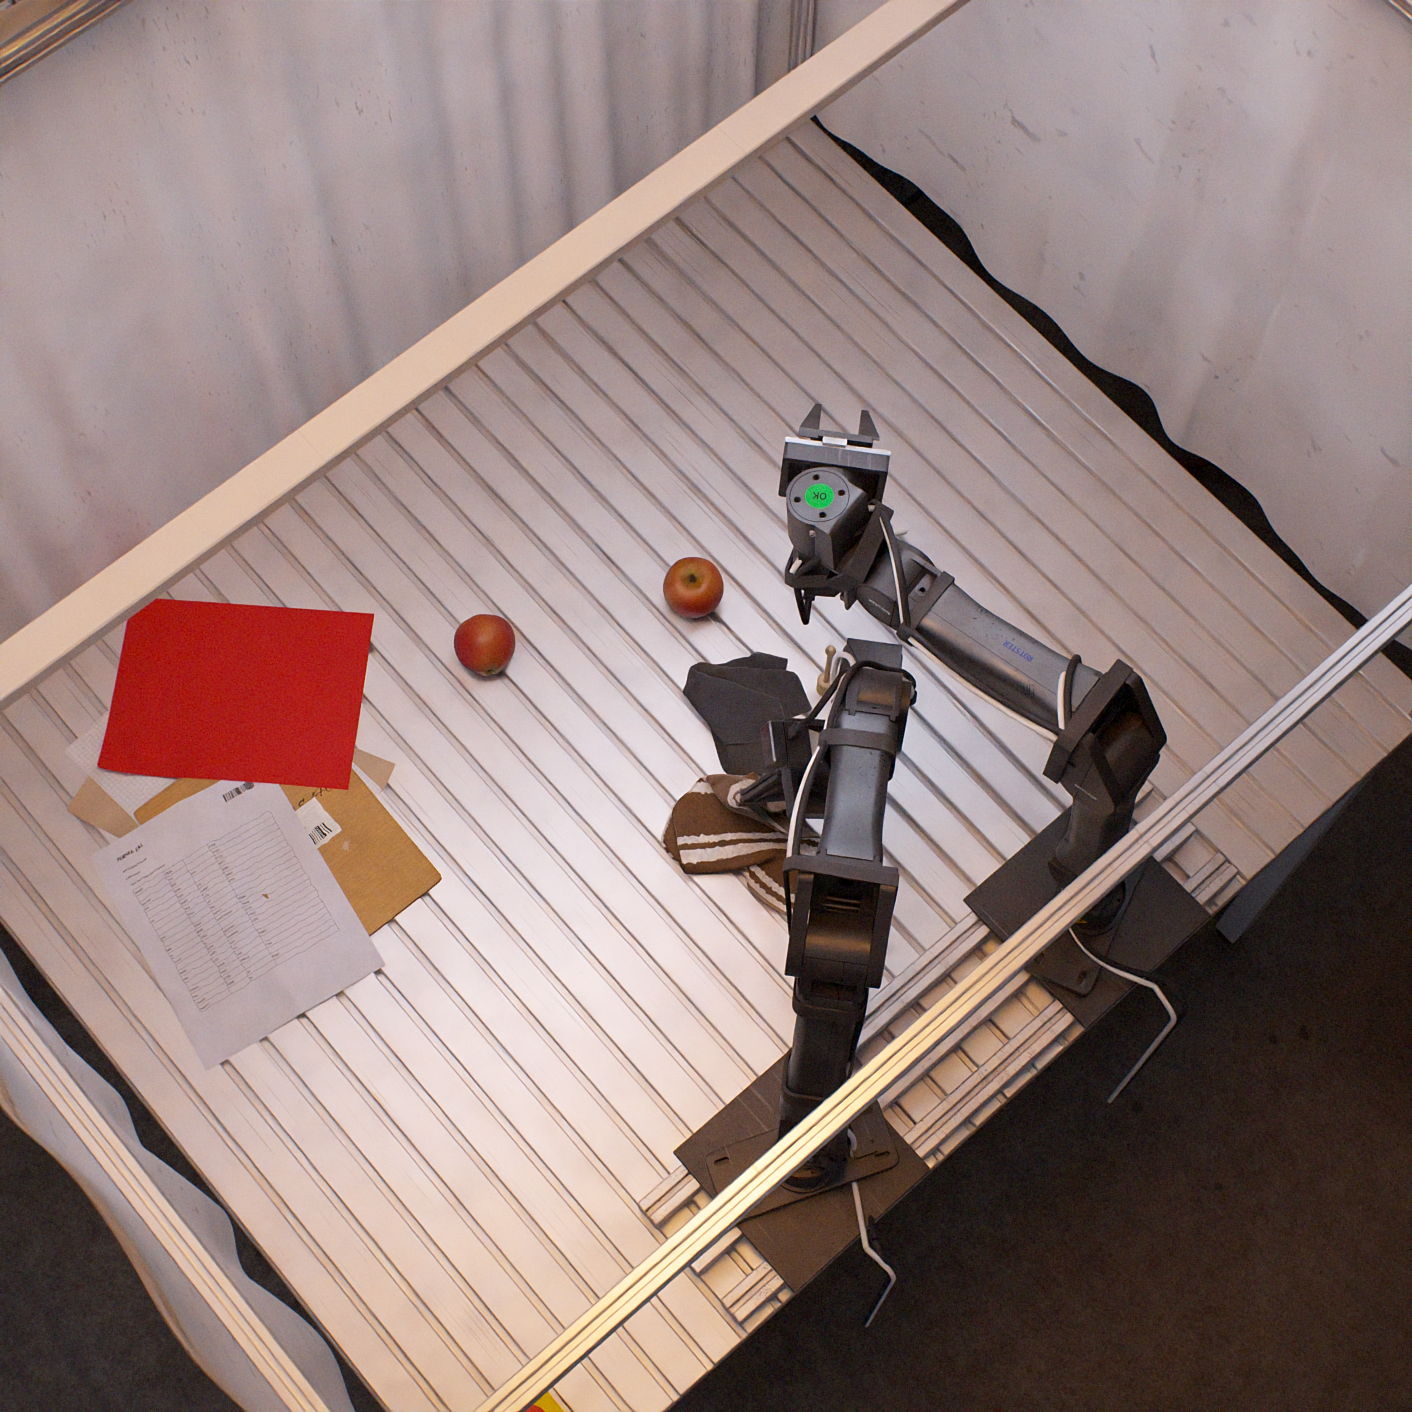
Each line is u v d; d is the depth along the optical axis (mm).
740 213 2722
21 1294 3125
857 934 1947
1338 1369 3096
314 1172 2300
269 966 2361
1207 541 2560
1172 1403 3078
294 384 2480
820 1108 1459
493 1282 2248
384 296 2491
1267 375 2389
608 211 1697
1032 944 1501
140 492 2411
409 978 2365
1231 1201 3181
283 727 2464
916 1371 3092
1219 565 2549
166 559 1587
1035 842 2386
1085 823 2110
